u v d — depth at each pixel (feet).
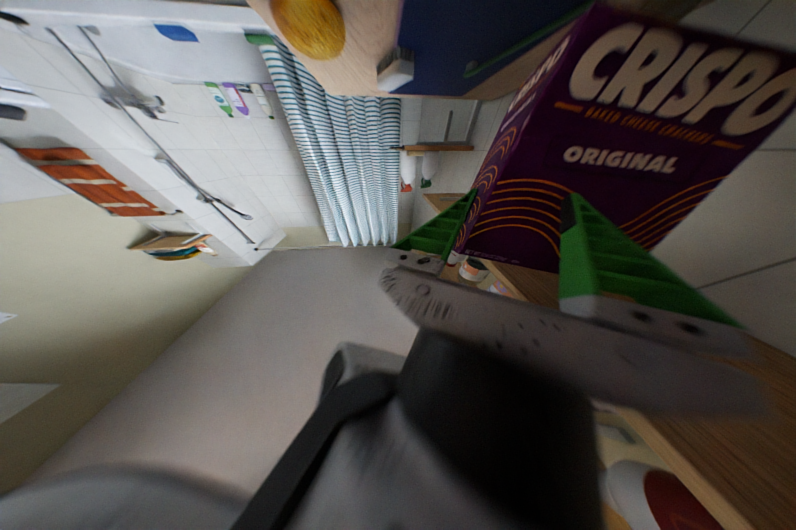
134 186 2.890
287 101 2.384
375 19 0.574
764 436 0.311
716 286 0.540
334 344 3.835
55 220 2.587
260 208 5.414
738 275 0.505
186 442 2.540
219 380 3.225
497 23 0.577
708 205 0.543
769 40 0.442
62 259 2.618
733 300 0.515
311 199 5.574
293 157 4.531
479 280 1.414
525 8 0.516
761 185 0.465
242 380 3.227
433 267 0.278
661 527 0.433
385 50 0.751
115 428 2.664
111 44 2.401
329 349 3.738
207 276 4.680
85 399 2.719
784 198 0.439
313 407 2.893
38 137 2.282
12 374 2.217
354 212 4.455
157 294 3.651
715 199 0.531
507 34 0.631
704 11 0.525
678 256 0.606
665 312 0.182
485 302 0.207
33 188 2.442
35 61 1.990
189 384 3.168
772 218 0.454
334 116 2.664
